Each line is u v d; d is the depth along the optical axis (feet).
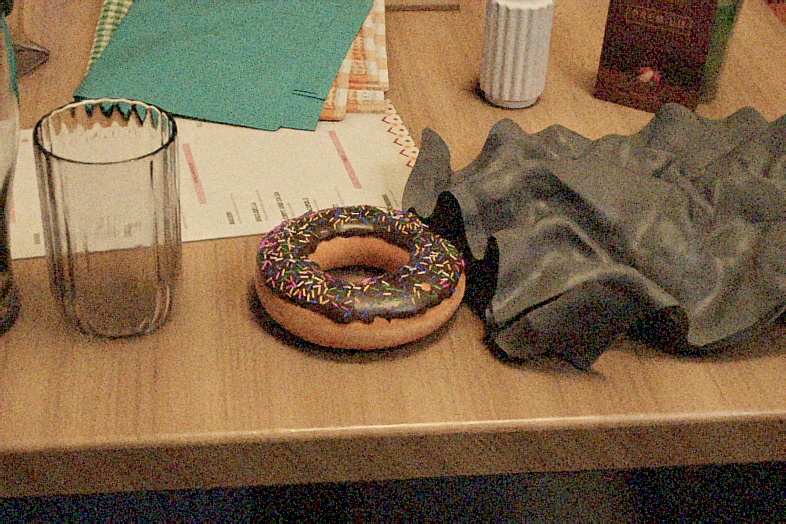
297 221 2.426
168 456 2.124
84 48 3.167
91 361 2.250
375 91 3.019
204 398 2.184
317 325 2.242
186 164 2.754
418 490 5.652
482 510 5.571
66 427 2.118
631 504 5.628
